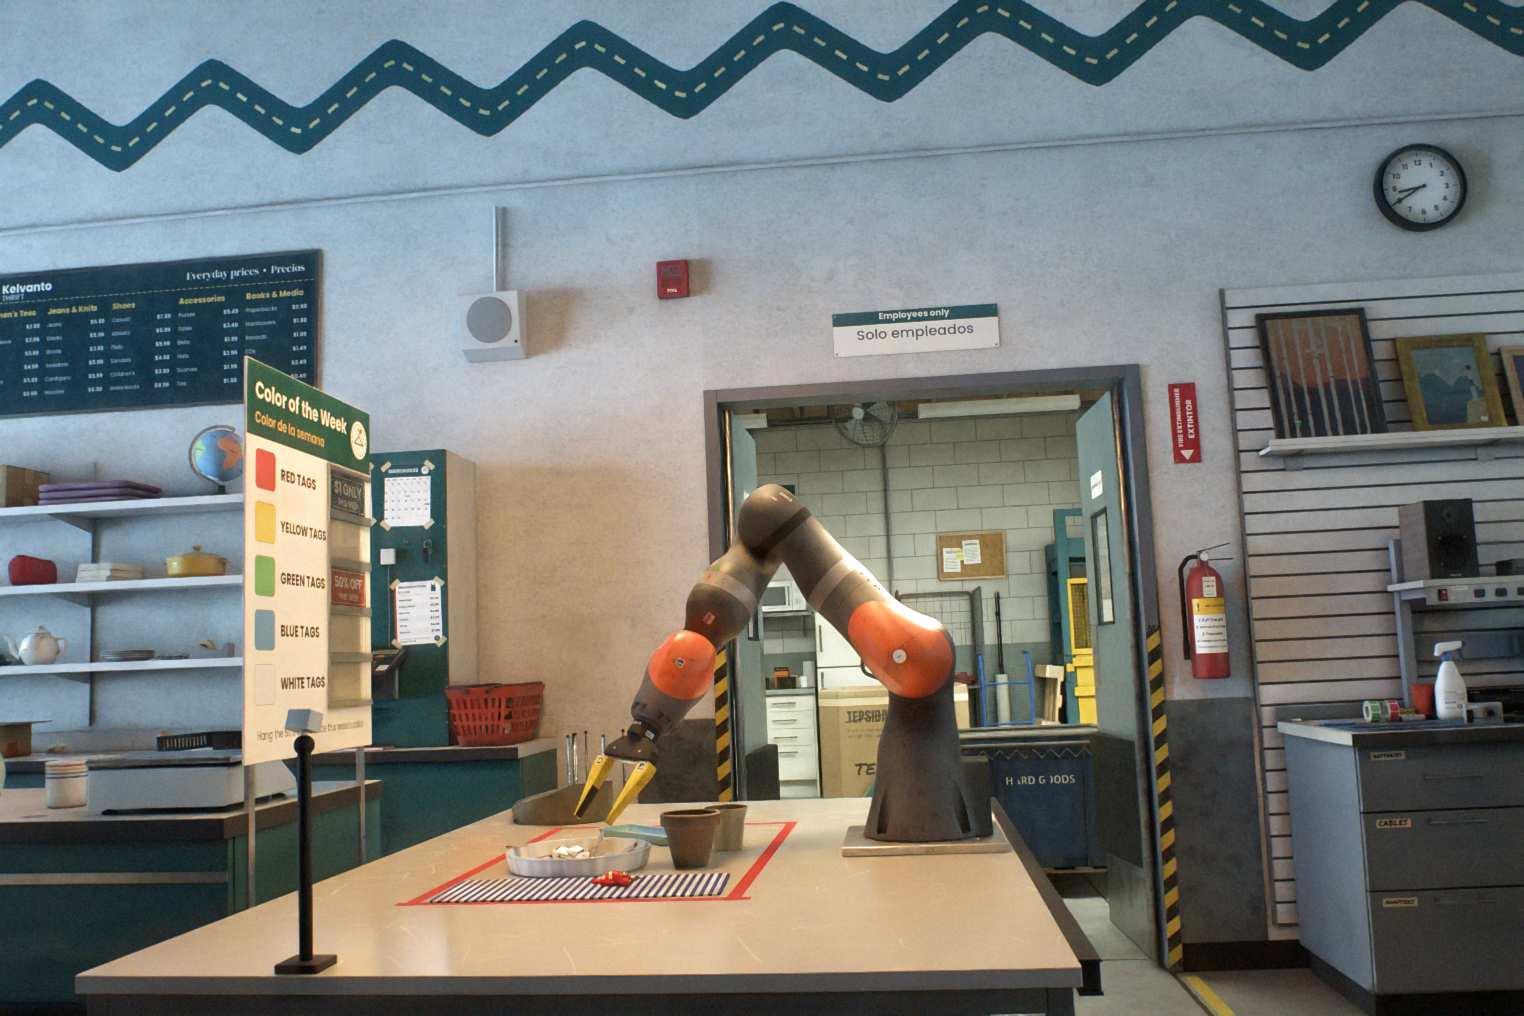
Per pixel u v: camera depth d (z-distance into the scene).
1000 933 1.668
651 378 4.760
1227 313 4.545
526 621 4.704
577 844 2.512
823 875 2.183
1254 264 4.574
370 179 4.972
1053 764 5.781
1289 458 4.462
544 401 4.793
